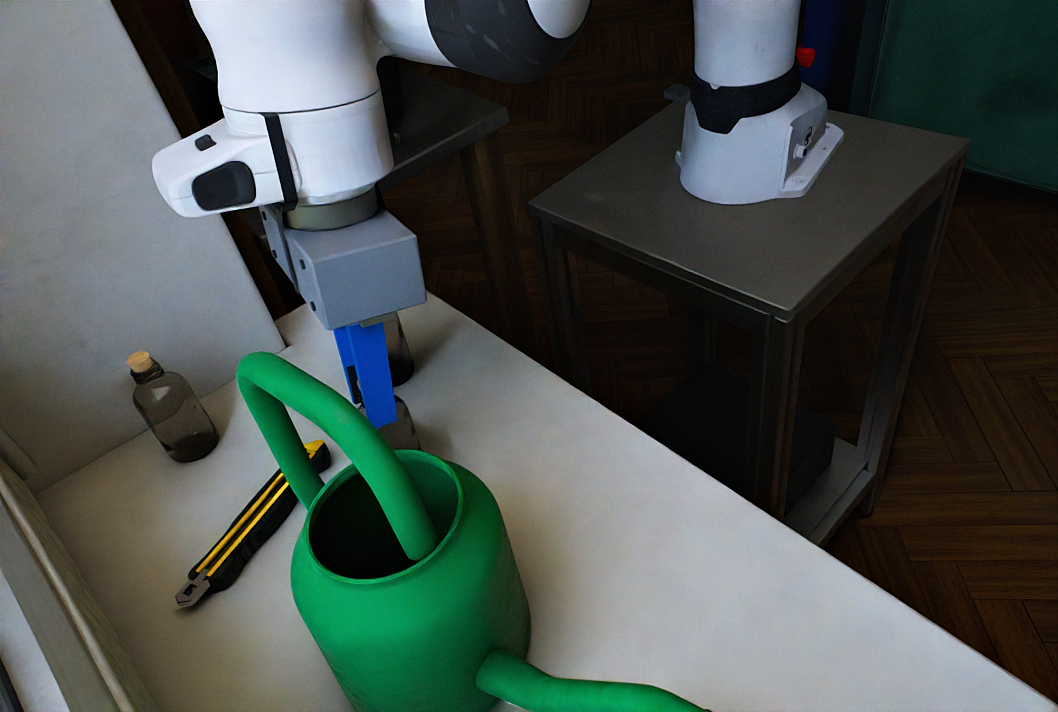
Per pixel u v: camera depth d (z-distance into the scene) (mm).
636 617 515
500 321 1241
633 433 627
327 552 493
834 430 1347
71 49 560
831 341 1846
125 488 660
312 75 429
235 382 738
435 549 409
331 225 480
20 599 446
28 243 591
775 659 485
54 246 603
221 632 551
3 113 551
